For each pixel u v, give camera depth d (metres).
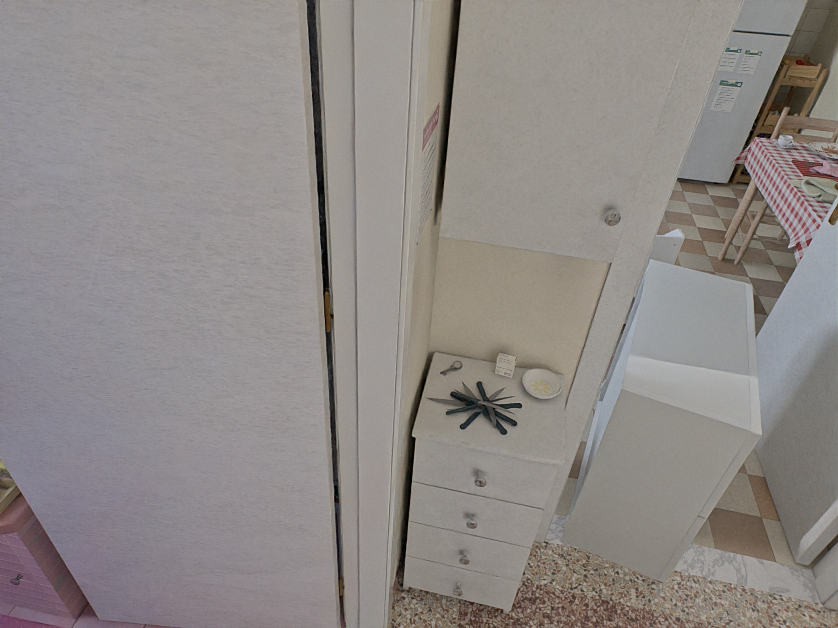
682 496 1.663
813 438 2.004
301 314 0.927
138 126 0.752
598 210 1.074
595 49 0.914
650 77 0.923
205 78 0.707
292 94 0.710
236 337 0.969
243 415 1.092
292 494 1.241
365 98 0.740
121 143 0.769
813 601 1.897
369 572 1.486
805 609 1.874
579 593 1.863
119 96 0.730
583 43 0.913
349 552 1.471
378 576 1.489
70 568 1.522
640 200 1.189
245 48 0.681
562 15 0.895
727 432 1.479
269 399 1.059
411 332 1.154
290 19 0.658
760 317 3.162
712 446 1.522
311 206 0.806
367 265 0.898
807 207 2.559
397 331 0.970
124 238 0.863
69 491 1.298
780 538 2.073
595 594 1.863
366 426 1.136
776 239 3.904
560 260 1.323
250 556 1.417
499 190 1.090
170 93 0.722
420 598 1.816
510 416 1.383
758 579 1.943
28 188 0.823
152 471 1.227
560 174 1.047
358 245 0.879
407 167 0.792
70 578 1.655
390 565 1.458
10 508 1.429
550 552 1.968
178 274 0.896
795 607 1.876
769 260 3.671
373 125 0.759
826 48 4.189
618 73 0.928
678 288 1.953
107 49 0.696
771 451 2.257
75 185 0.814
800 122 3.392
